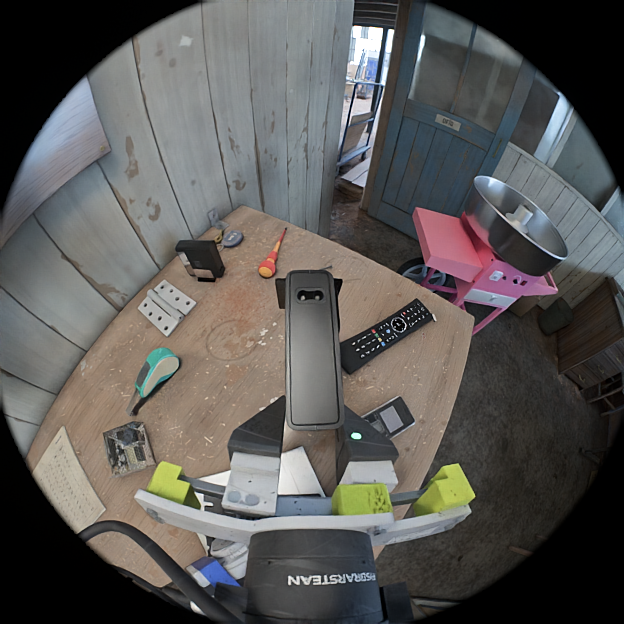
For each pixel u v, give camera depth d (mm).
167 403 333
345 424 124
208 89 313
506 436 1018
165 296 440
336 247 544
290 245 540
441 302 475
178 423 318
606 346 763
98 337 386
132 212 350
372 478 87
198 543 211
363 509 67
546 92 506
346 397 363
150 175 341
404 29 654
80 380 324
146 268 450
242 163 540
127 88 182
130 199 330
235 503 70
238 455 91
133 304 433
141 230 391
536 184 987
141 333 398
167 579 152
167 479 78
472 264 752
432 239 805
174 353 383
